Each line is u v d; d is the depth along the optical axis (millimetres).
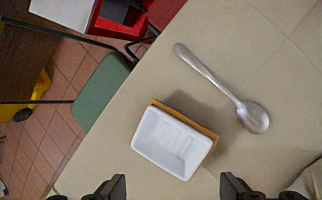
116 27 1021
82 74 1338
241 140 305
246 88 291
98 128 402
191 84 320
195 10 298
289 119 273
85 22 597
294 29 250
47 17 658
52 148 1609
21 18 1533
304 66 254
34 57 556
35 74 611
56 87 1457
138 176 387
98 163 421
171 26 316
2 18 376
